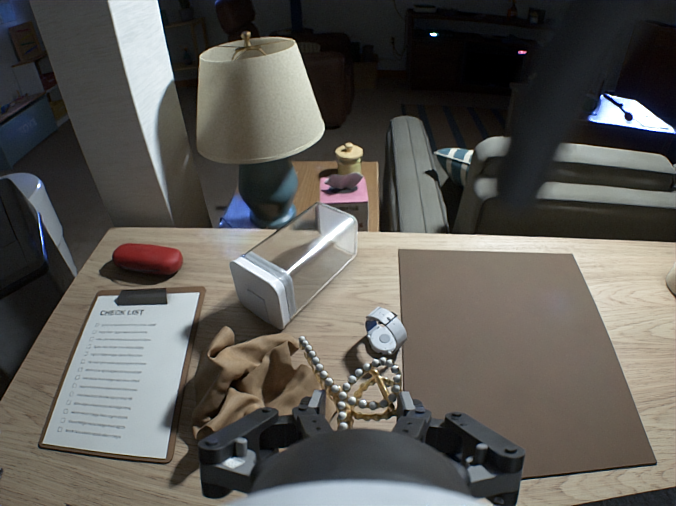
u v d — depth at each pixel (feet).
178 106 2.756
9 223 2.874
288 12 11.249
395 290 2.131
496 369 1.701
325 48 9.817
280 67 2.380
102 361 1.809
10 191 2.911
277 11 11.246
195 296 2.143
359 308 2.049
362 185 3.086
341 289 2.157
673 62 9.182
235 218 3.527
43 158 9.800
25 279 2.944
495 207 2.580
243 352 1.717
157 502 1.298
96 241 6.569
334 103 8.610
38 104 10.278
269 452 0.588
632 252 2.229
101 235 6.697
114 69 2.024
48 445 1.435
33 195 4.304
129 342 1.905
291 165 3.159
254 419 0.580
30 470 1.343
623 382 1.543
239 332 1.963
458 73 10.720
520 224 2.634
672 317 1.794
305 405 0.705
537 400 1.552
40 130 10.549
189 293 2.162
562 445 1.372
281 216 3.351
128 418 1.573
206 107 2.506
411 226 3.232
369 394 1.671
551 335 1.809
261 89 2.376
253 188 3.057
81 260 6.186
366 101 10.773
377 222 3.381
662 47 8.945
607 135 6.429
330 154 8.415
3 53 9.673
